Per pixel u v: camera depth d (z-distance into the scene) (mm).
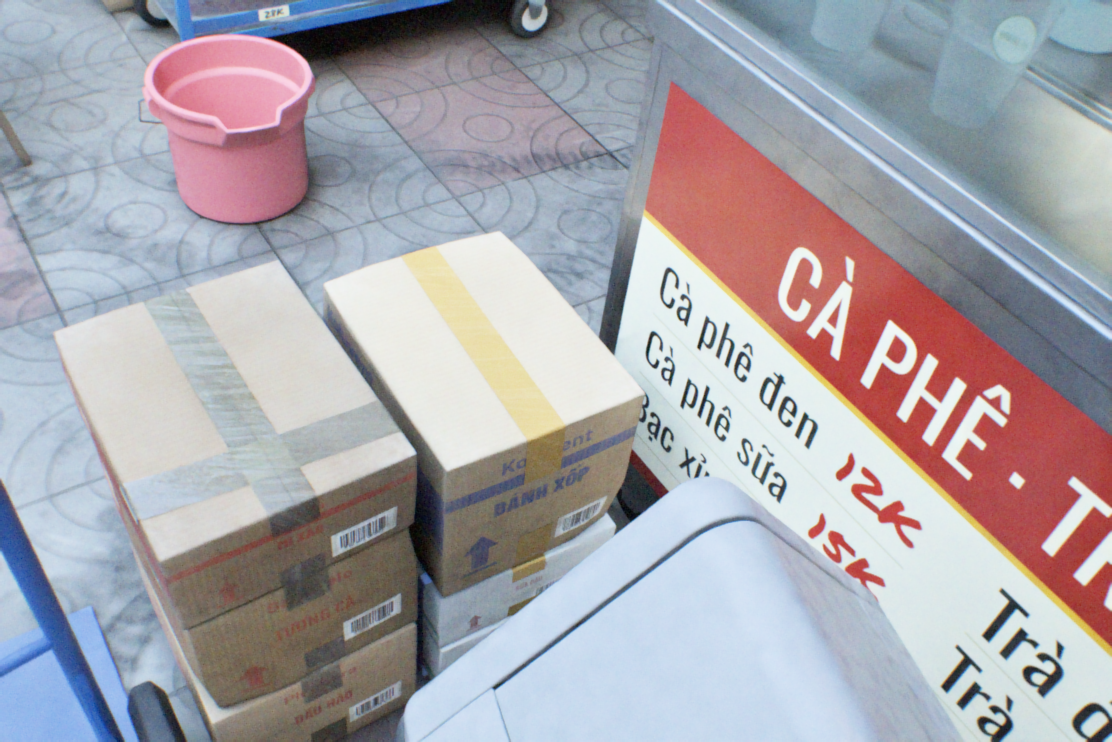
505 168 2255
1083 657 881
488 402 1126
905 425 965
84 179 2081
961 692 1028
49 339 1772
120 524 1532
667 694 565
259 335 1104
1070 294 772
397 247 2034
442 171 2223
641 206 1208
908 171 860
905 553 1026
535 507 1195
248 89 2090
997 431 875
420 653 1378
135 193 2067
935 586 1006
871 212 910
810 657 532
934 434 938
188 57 2001
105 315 1099
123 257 1934
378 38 2583
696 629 566
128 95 2300
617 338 1360
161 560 902
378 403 1052
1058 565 870
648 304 1267
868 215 915
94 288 1869
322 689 1217
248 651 1075
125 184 2083
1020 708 966
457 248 1300
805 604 563
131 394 1029
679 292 1202
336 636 1157
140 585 1466
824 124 912
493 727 637
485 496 1123
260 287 1153
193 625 992
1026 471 864
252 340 1098
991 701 996
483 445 1084
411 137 2300
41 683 1345
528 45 2634
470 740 646
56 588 1449
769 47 954
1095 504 817
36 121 2199
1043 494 857
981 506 920
